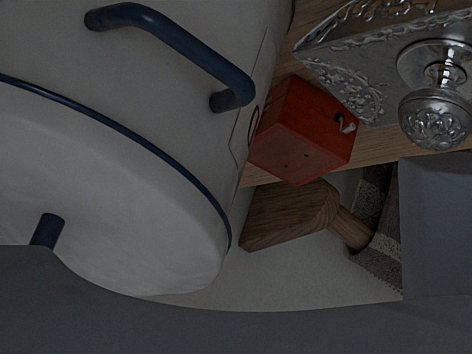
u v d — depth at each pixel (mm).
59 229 388
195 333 86
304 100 553
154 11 340
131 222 376
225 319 89
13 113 341
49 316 94
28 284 106
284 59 545
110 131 352
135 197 364
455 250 137
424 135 425
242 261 800
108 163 350
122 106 363
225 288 782
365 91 488
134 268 426
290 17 483
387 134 588
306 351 81
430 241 143
